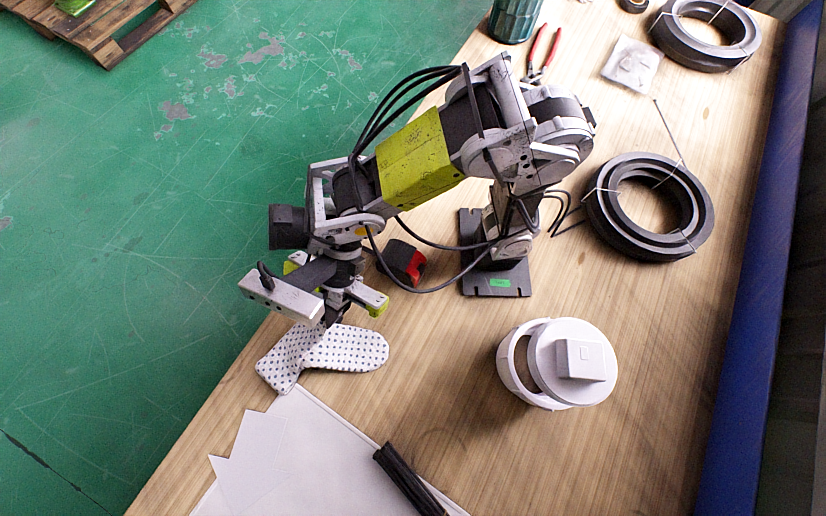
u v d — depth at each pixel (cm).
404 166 29.9
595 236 64.0
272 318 56.0
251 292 33.2
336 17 202.5
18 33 187.4
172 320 134.6
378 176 32.3
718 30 87.2
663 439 51.8
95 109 170.7
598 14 87.6
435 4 210.4
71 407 122.1
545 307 58.6
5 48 183.1
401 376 53.6
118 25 174.0
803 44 78.6
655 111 76.1
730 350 56.1
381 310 45.1
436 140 28.2
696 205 62.6
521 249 50.9
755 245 62.2
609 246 63.4
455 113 27.8
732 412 50.5
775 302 52.9
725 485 46.3
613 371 40.2
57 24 174.3
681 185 64.1
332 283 43.8
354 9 205.8
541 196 35.9
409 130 30.4
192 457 48.4
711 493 47.5
